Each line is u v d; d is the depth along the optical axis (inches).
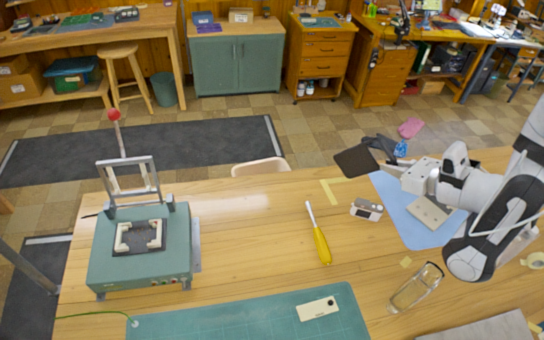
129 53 84.90
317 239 27.62
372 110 108.58
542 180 14.42
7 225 67.95
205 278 26.25
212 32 91.68
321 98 112.85
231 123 99.53
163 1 90.52
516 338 21.90
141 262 24.78
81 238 28.39
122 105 105.24
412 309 24.72
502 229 16.12
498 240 17.03
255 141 93.45
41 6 85.92
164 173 82.59
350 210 31.86
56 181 78.81
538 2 111.70
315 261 27.81
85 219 29.98
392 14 100.29
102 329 22.62
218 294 25.29
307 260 27.85
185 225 27.56
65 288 24.74
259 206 32.09
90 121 98.22
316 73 99.82
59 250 64.27
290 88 108.40
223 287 25.75
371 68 95.23
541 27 107.78
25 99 93.03
